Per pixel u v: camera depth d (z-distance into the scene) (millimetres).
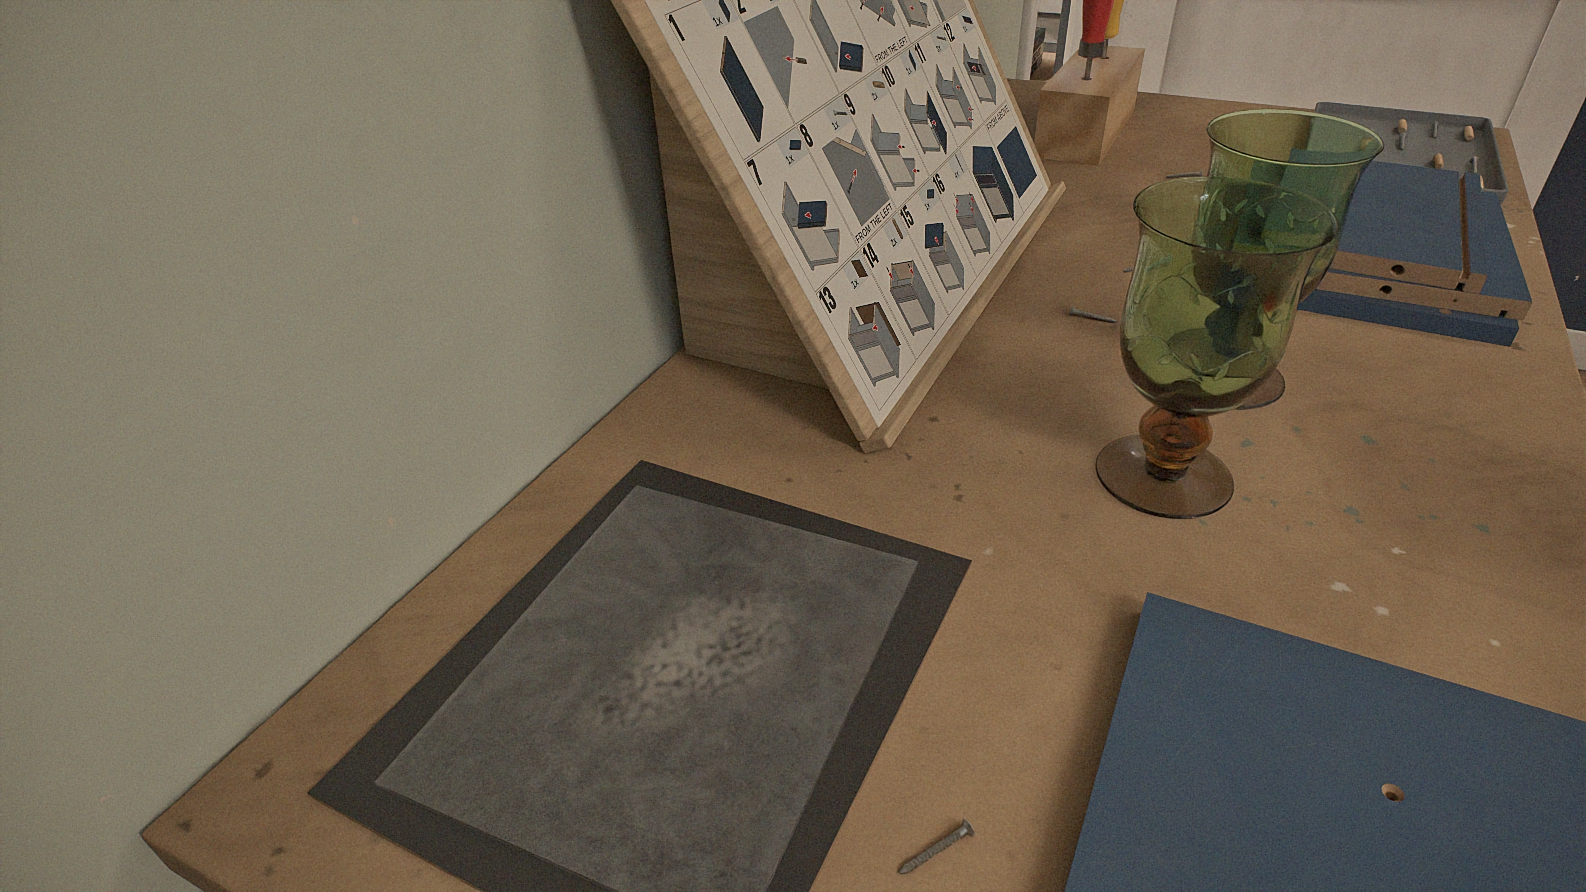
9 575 334
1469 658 447
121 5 321
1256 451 579
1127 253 801
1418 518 526
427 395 493
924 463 581
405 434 486
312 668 469
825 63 620
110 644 373
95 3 314
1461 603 475
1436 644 454
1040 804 394
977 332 705
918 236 674
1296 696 415
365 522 477
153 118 339
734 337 662
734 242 614
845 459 587
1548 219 2086
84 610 361
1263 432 594
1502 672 440
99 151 326
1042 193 871
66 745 368
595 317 608
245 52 363
